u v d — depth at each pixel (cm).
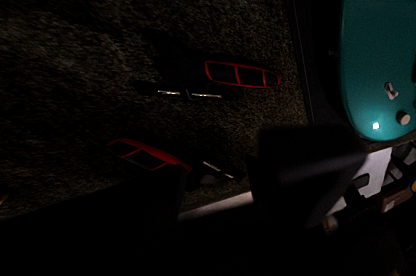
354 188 47.9
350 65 17.9
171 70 13.4
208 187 22.5
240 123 19.7
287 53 17.9
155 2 11.9
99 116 13.7
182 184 8.1
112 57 12.3
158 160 16.2
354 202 42.3
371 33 16.8
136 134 15.5
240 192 25.8
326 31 18.3
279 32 16.5
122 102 13.9
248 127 20.5
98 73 12.4
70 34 10.9
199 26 13.6
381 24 16.7
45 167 13.9
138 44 12.6
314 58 19.3
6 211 14.2
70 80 12.0
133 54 12.7
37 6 9.9
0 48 10.0
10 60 10.4
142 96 14.3
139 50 12.7
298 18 16.4
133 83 13.6
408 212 213.9
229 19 14.2
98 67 12.3
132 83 13.6
